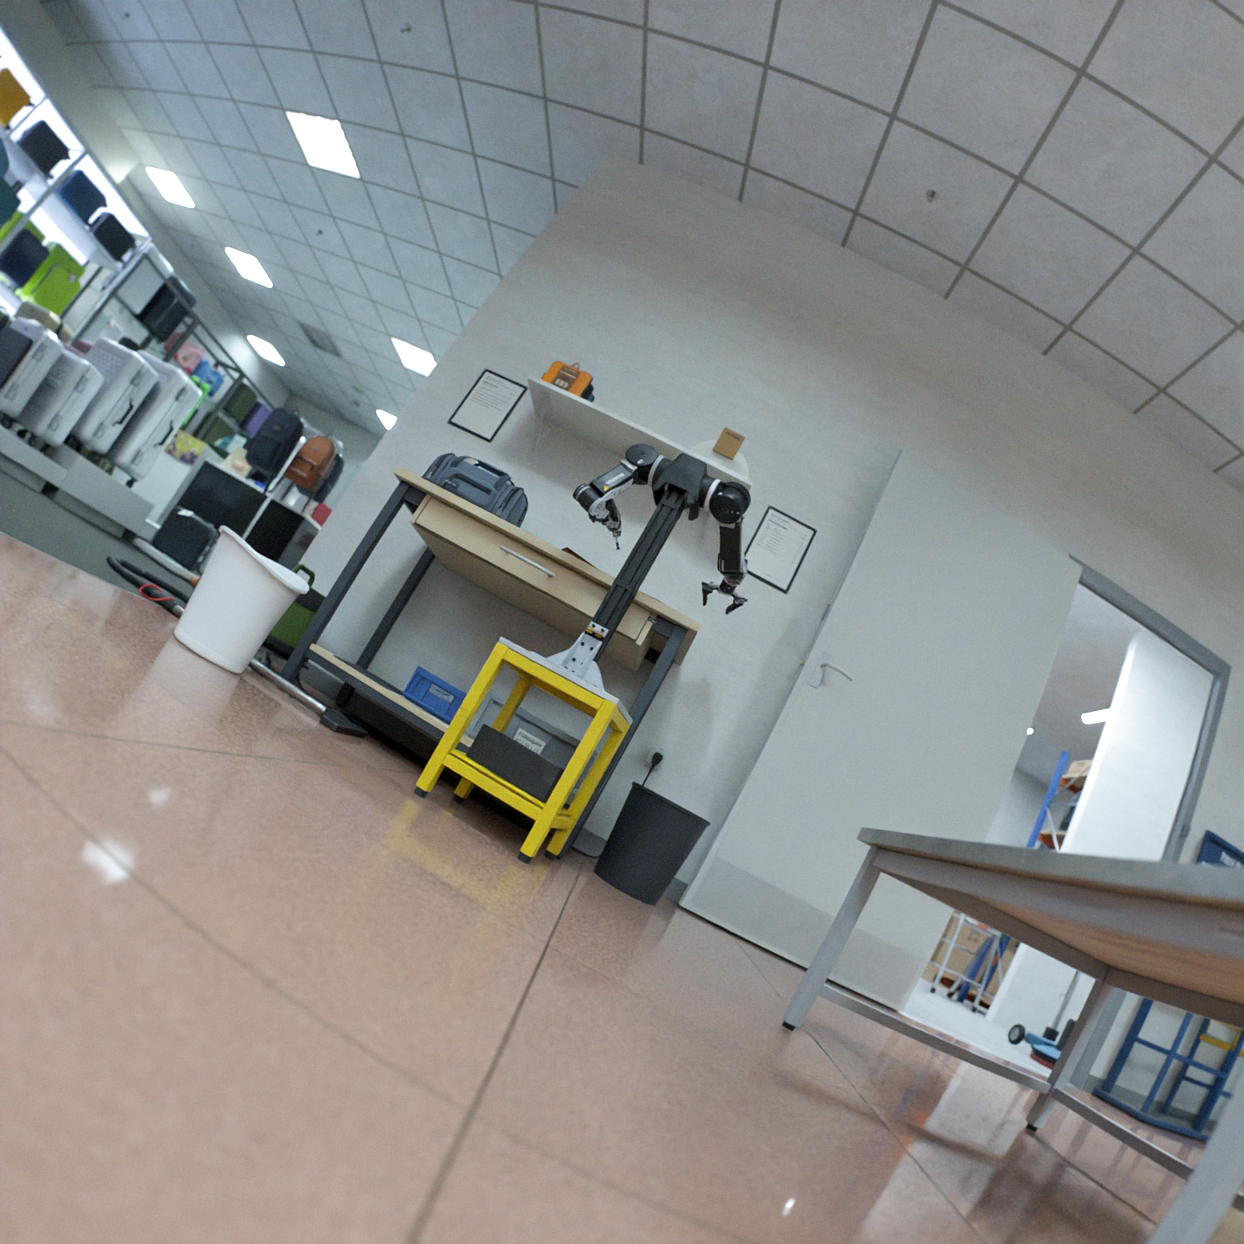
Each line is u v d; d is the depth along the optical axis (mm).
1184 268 2117
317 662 2134
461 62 3057
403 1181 331
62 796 515
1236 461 2747
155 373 3405
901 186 2644
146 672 1153
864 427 2932
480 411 2947
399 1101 414
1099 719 6368
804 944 2373
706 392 2967
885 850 1298
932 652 2603
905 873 1156
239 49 3433
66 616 1116
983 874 904
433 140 3771
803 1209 510
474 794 2405
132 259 5450
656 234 3174
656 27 2433
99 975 339
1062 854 698
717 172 3112
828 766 2499
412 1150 366
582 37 2637
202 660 1665
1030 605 2669
